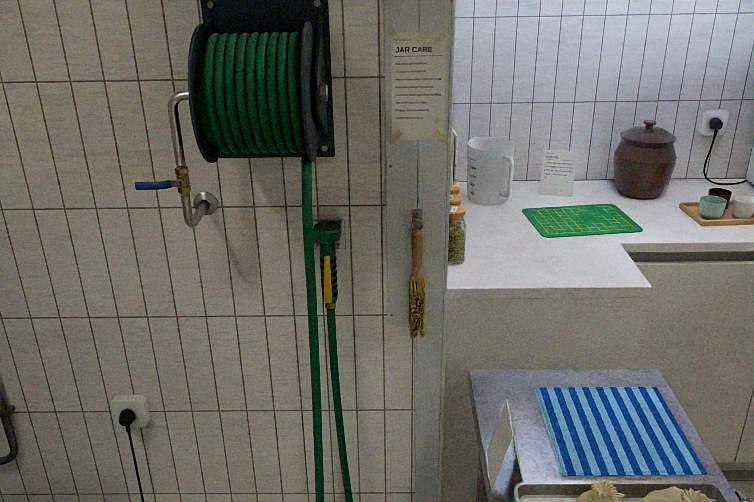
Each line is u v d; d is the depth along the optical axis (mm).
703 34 2191
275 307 1596
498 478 1238
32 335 1637
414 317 1523
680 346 2074
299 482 1821
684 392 2145
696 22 2175
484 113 2307
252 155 1435
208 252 1539
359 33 1335
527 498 1193
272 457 1786
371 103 1393
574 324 1751
